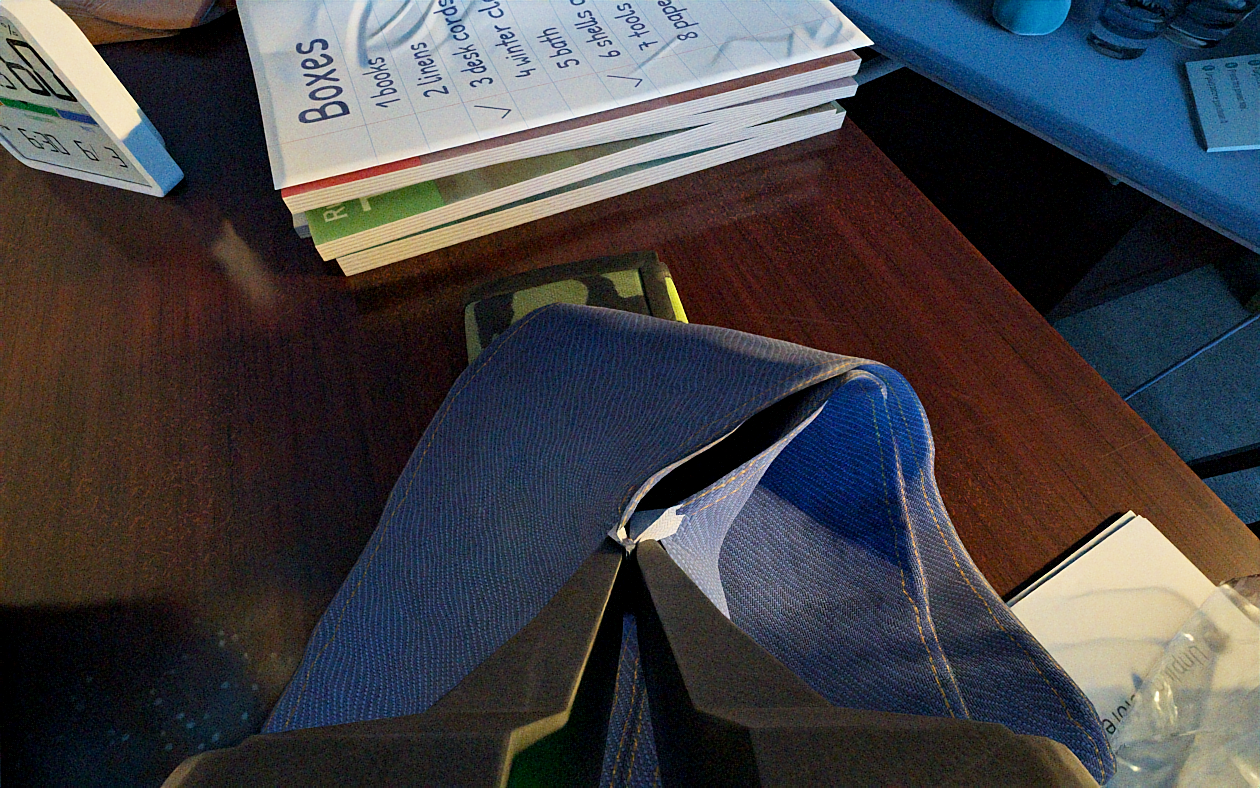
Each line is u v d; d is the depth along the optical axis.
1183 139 0.497
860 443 0.186
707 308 0.246
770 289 0.252
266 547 0.191
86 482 0.201
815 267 0.260
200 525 0.194
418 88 0.255
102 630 0.177
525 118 0.245
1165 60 0.561
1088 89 0.533
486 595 0.167
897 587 0.172
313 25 0.274
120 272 0.251
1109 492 0.206
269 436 0.212
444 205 0.238
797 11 0.292
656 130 0.263
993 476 0.208
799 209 0.279
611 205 0.278
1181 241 1.210
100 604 0.180
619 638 0.108
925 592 0.171
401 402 0.220
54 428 0.212
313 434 0.212
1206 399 1.278
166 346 0.231
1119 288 1.282
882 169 0.296
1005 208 1.233
